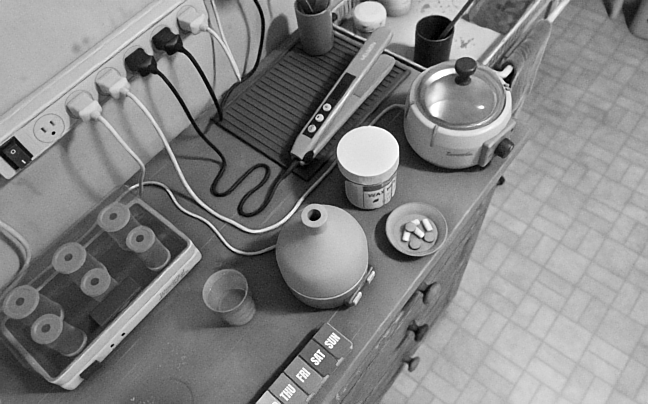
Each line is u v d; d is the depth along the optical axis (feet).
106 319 1.875
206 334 2.136
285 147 2.567
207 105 2.834
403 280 2.179
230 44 2.726
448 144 2.241
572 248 5.051
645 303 4.719
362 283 2.089
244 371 2.045
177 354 2.104
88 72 2.015
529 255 5.053
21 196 2.198
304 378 1.929
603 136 5.679
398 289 2.161
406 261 2.222
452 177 2.416
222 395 2.006
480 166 2.433
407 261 2.221
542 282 4.904
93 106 1.998
